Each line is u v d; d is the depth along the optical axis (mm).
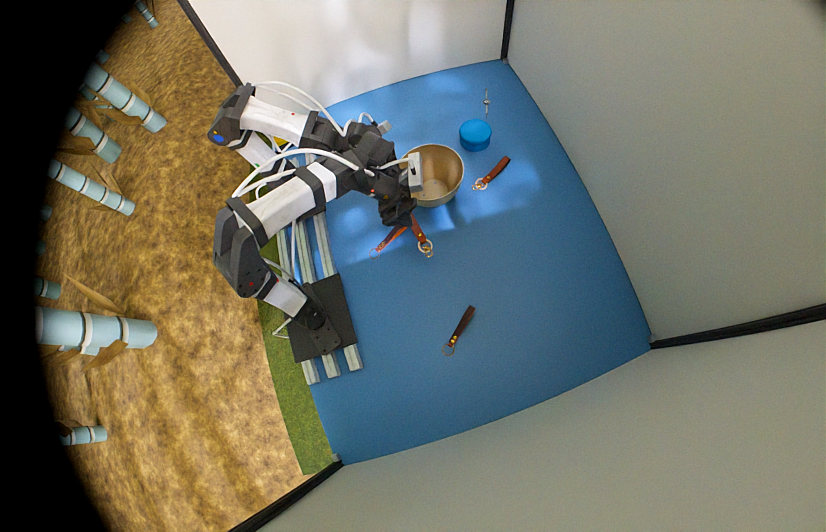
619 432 382
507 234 915
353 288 862
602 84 662
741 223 446
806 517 87
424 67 1021
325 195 515
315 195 490
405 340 837
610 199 854
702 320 630
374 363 819
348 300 854
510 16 875
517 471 392
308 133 577
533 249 908
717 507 147
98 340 729
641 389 528
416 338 840
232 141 542
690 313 668
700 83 403
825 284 301
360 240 894
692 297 646
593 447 372
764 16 227
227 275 413
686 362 544
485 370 828
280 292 561
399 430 782
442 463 548
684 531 143
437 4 767
